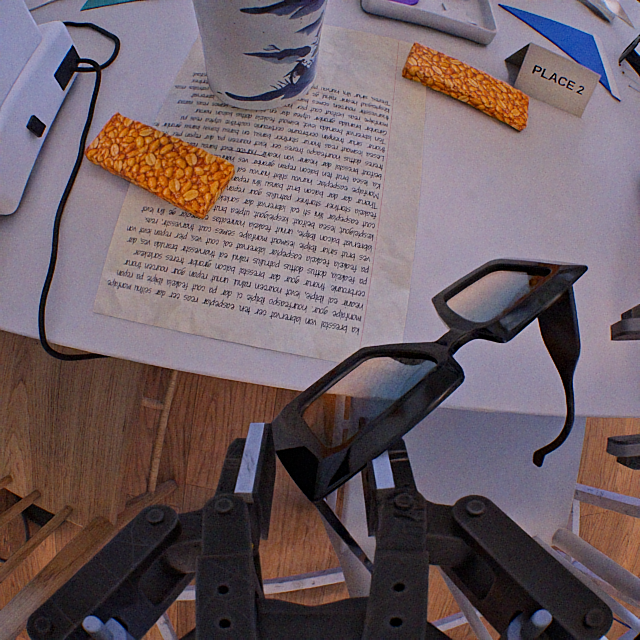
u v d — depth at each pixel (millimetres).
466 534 86
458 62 300
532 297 140
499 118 304
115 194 273
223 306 265
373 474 111
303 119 292
